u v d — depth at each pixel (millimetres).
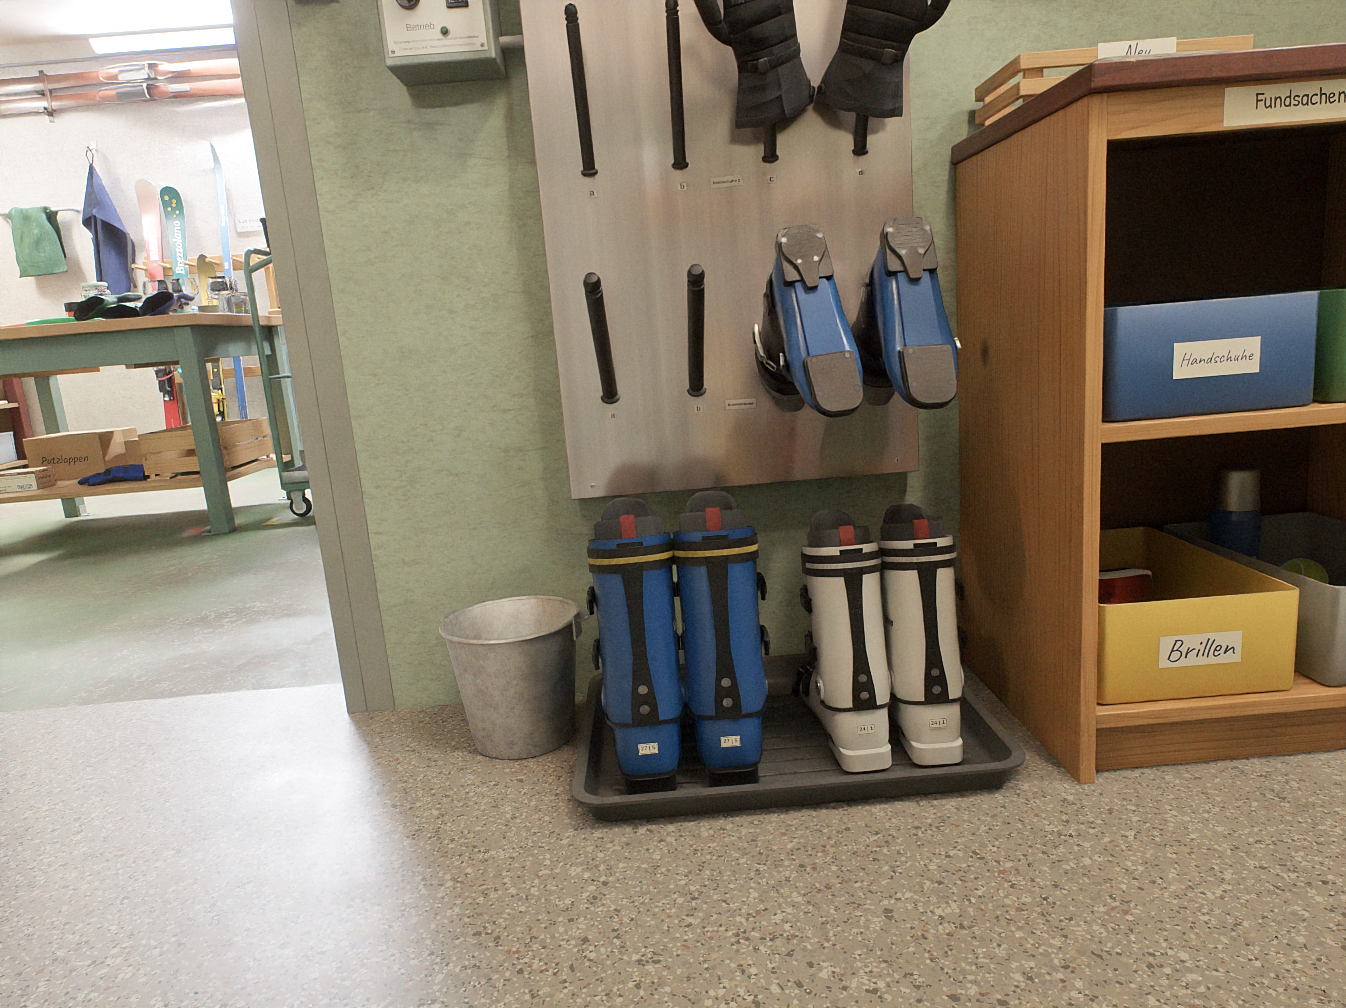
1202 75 910
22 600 2409
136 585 2475
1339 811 989
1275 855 922
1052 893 891
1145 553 1407
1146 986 763
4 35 4616
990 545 1314
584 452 1344
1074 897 883
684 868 981
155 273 4997
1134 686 1083
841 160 1272
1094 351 978
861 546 1126
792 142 1265
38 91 4877
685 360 1321
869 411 1345
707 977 814
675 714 1125
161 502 3972
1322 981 753
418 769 1261
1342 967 766
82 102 4834
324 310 1346
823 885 932
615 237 1283
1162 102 930
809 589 1178
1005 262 1174
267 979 858
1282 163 1340
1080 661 1053
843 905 898
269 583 2378
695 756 1222
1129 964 789
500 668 1217
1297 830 961
